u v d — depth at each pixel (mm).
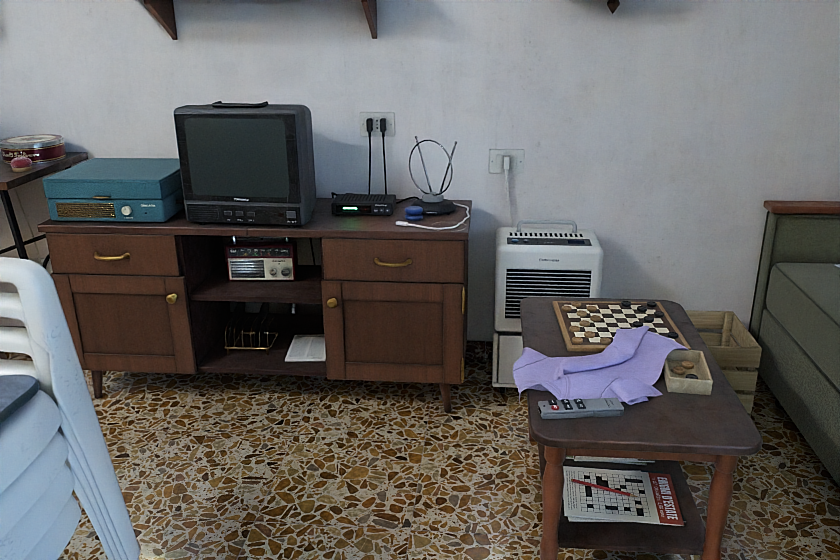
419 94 2416
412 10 2328
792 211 2335
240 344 2530
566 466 1844
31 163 2301
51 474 1218
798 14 2230
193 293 2311
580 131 2409
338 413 2384
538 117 2406
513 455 2155
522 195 2500
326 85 2434
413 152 2484
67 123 2561
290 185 2113
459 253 2139
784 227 2361
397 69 2395
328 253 2177
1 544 1108
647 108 2365
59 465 1247
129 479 2063
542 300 2107
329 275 2200
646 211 2480
